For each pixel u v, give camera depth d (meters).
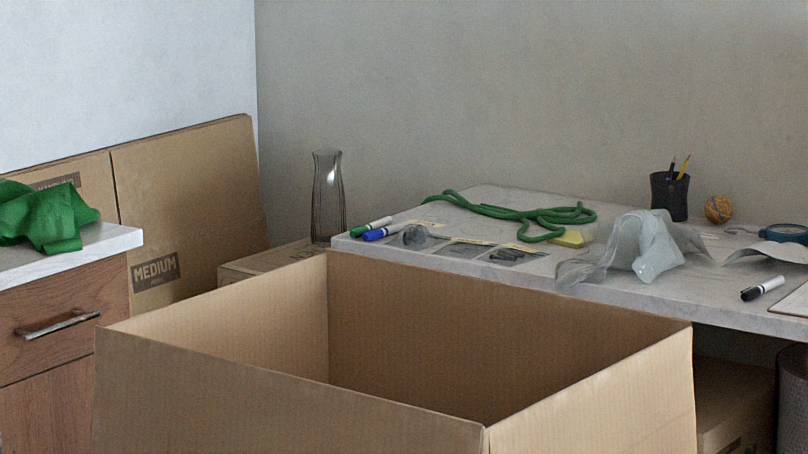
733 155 3.761
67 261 3.100
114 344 1.645
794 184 3.697
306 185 4.423
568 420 1.506
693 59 3.767
